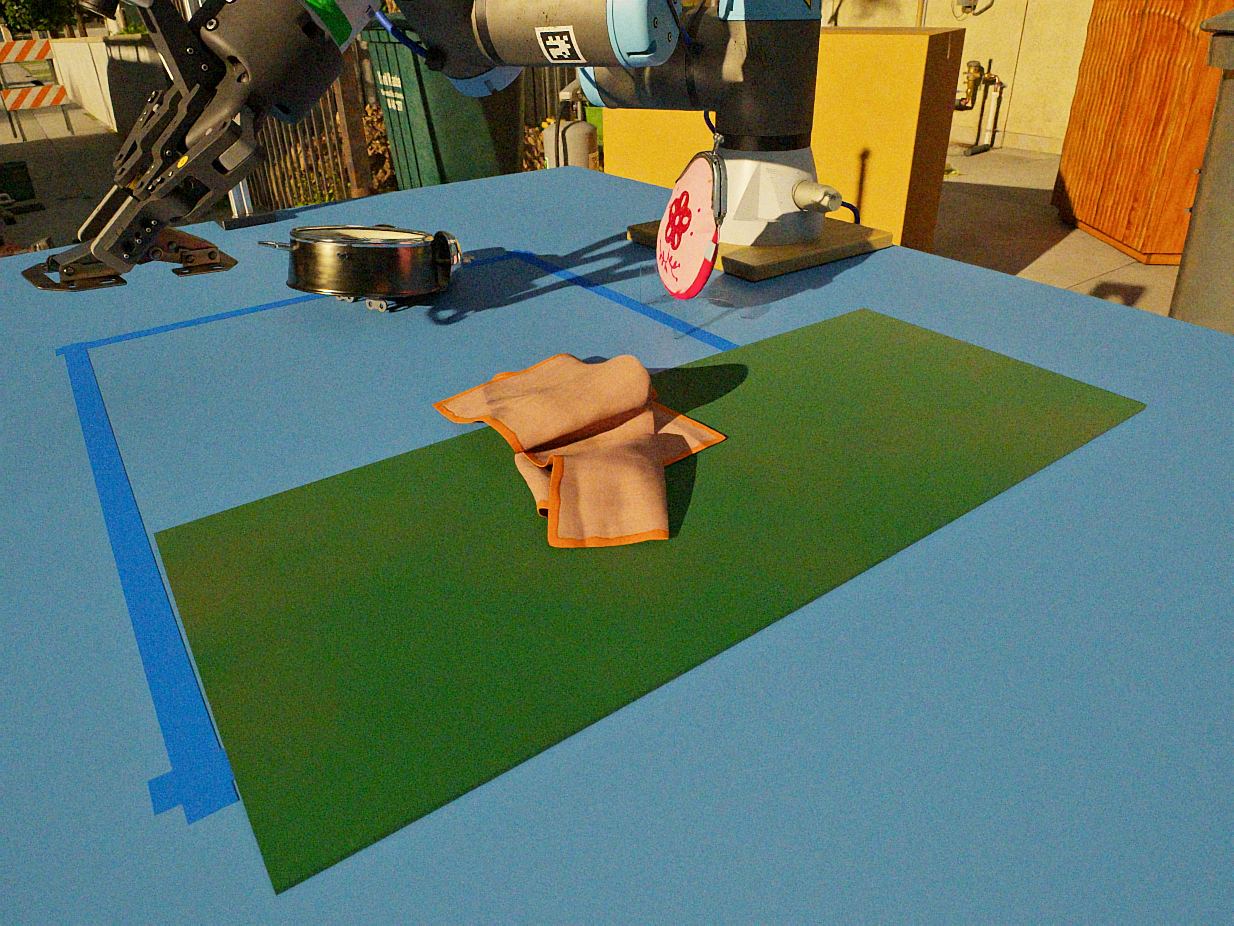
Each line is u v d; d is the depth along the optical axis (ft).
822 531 1.167
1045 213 13.569
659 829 0.761
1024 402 1.519
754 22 2.146
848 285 2.189
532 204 3.171
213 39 1.326
